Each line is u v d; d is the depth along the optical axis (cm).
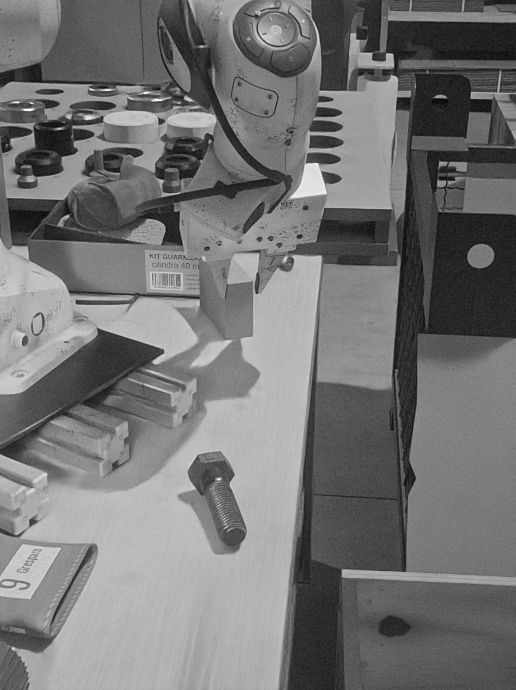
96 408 106.8
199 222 95.7
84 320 112.4
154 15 596.8
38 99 198.2
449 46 626.9
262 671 73.8
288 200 102.1
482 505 169.4
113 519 89.6
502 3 598.5
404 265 263.6
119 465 97.2
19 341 100.3
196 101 93.1
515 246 158.6
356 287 365.2
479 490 169.0
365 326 336.3
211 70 89.4
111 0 595.3
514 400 166.5
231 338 121.4
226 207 94.5
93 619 78.4
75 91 204.3
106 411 106.2
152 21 598.3
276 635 77.0
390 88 353.6
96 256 130.9
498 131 417.1
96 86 203.0
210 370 114.6
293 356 117.9
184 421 104.6
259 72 84.2
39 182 151.9
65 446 96.6
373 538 235.2
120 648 75.7
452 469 168.9
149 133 172.1
